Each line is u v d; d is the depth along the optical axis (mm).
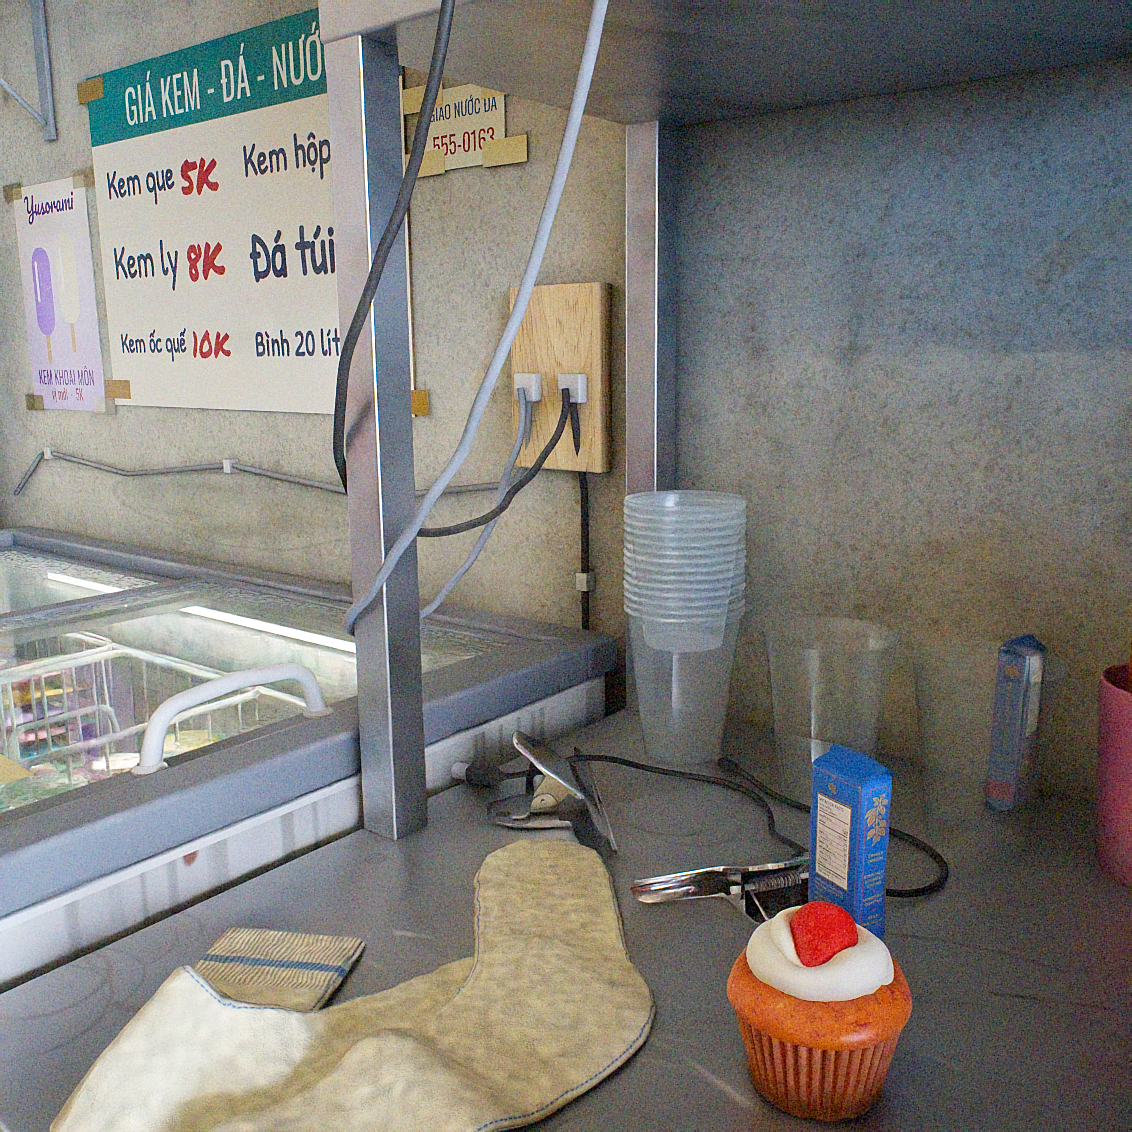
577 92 490
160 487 1391
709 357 868
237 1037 454
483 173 981
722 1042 484
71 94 1372
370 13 581
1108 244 680
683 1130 429
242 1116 414
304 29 1087
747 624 886
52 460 1553
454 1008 490
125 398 1398
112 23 1294
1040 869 640
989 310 730
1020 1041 482
